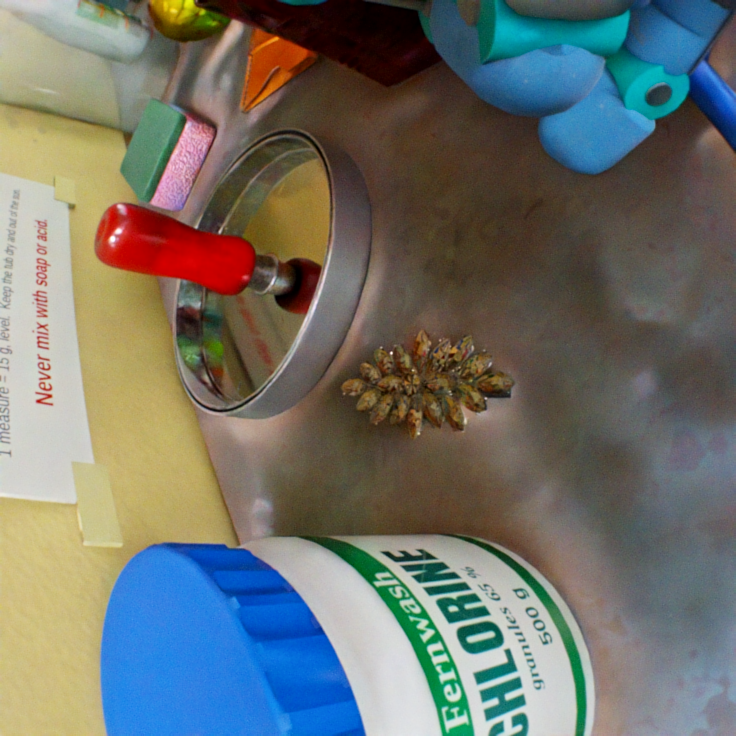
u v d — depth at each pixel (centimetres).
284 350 27.3
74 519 24.5
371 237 25.0
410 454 21.5
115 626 14.5
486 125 21.2
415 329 22.3
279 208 29.9
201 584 11.3
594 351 16.9
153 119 40.8
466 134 21.9
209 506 30.1
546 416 17.7
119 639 14.2
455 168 22.1
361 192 25.3
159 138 38.6
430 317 21.8
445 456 20.3
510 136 20.3
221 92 40.3
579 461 16.6
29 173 43.4
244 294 30.8
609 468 15.9
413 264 22.9
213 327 32.7
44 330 31.4
